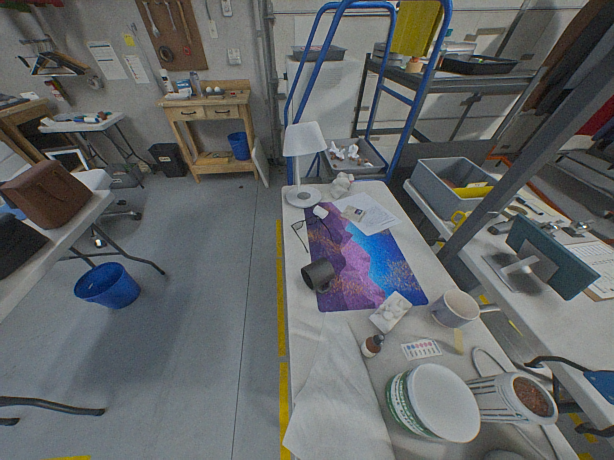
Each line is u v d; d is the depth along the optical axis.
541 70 0.951
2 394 1.082
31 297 1.473
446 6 0.680
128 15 1.708
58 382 1.115
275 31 1.817
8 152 1.544
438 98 2.336
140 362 1.177
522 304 0.639
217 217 2.065
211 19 1.764
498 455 0.392
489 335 0.577
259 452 0.922
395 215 0.944
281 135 2.500
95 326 1.323
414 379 0.374
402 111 2.410
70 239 0.892
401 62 1.179
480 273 0.735
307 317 0.620
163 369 1.151
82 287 1.287
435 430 0.328
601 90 0.379
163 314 1.373
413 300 0.651
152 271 1.617
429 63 0.794
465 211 0.870
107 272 1.408
